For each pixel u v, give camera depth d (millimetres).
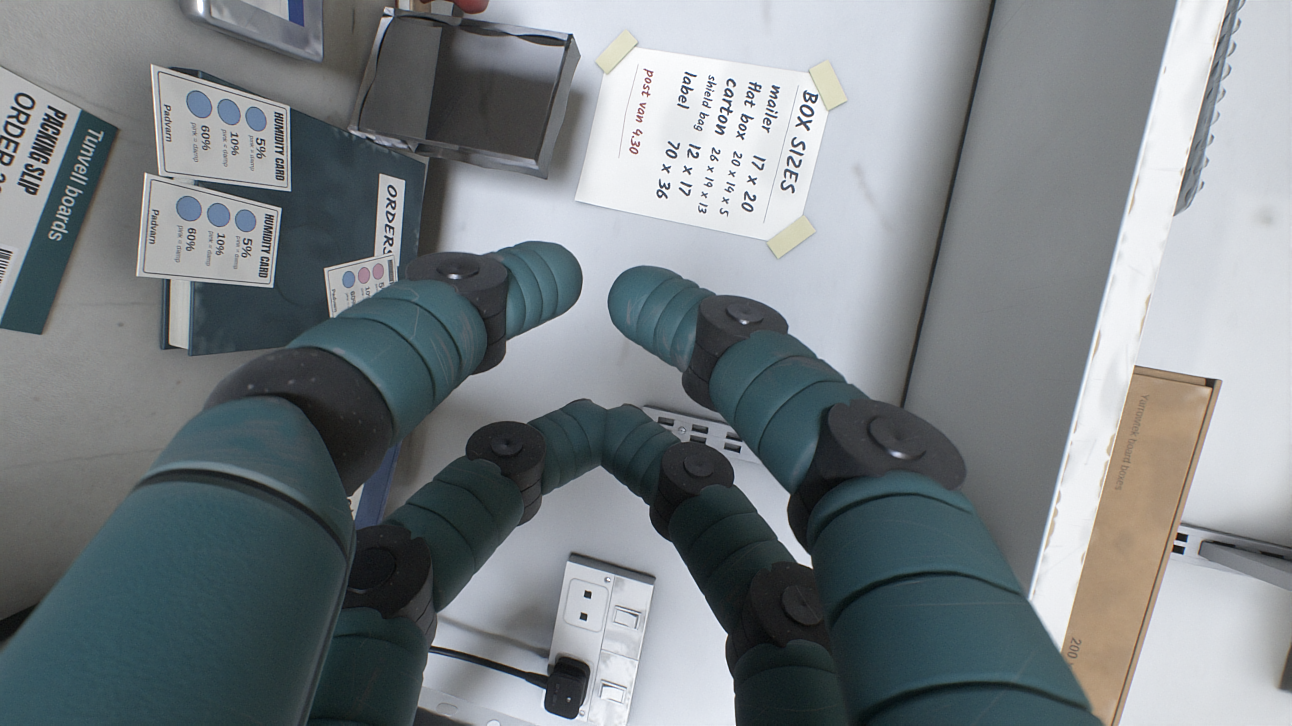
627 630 486
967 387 327
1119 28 245
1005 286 304
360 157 378
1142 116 216
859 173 451
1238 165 402
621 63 484
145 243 256
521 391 514
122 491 288
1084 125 257
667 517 110
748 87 463
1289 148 395
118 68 250
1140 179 214
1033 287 274
